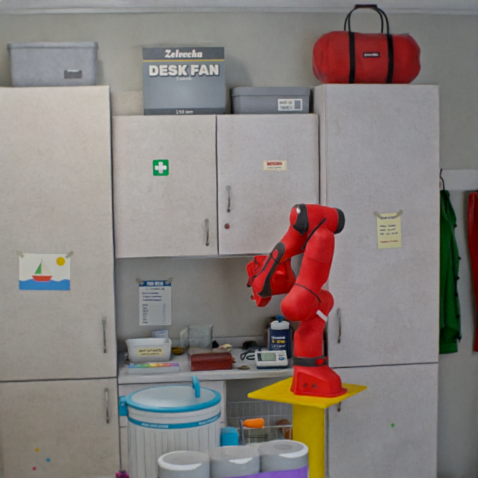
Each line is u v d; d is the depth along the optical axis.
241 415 4.882
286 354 4.564
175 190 4.358
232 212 4.400
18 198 4.132
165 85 4.468
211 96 4.493
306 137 4.413
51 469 4.257
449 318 4.797
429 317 4.419
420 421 4.460
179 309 4.792
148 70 4.454
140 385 4.275
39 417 4.229
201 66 4.475
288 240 3.961
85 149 4.150
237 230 4.411
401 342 4.412
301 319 3.787
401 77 4.454
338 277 4.346
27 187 4.132
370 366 4.407
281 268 4.096
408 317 4.406
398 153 4.329
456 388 5.027
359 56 4.413
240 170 4.388
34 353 4.201
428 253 4.390
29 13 4.563
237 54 4.721
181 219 4.373
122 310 4.755
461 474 5.077
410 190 4.352
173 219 4.369
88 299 4.210
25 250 4.156
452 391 5.026
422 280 4.398
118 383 4.249
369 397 4.417
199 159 4.359
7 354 4.186
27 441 4.232
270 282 4.029
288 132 4.400
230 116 4.359
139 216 4.348
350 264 4.347
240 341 4.836
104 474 4.290
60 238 4.170
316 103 4.467
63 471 4.265
